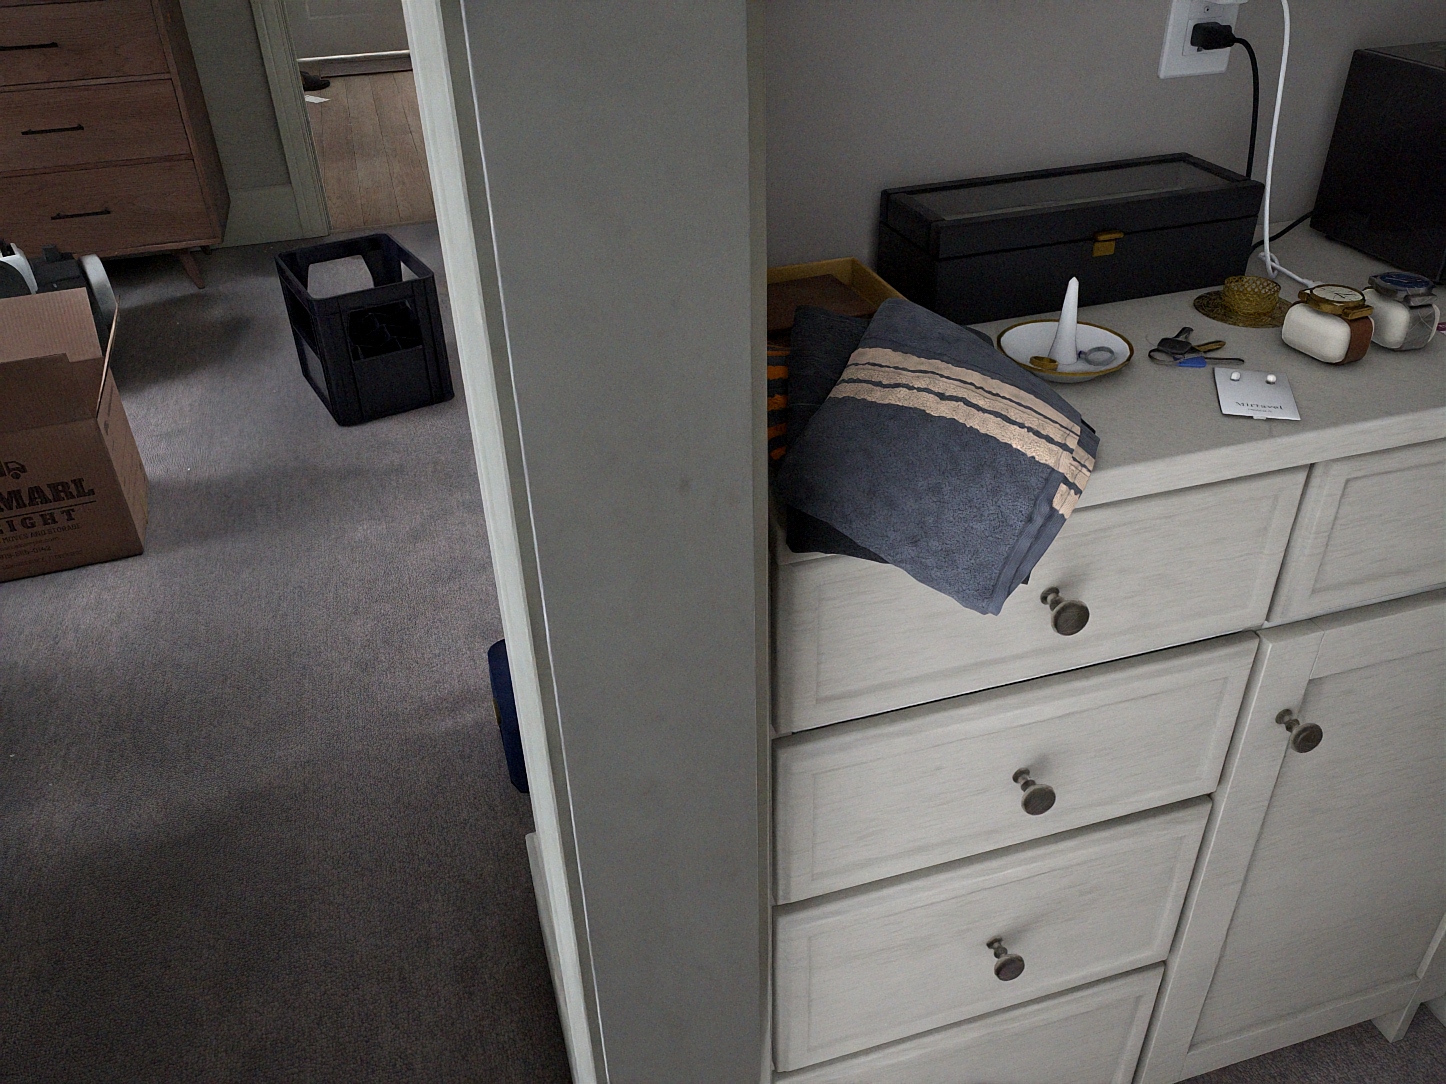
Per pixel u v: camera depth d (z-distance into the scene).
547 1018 1.466
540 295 0.537
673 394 0.584
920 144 1.012
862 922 0.945
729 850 0.775
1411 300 0.860
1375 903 1.190
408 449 2.736
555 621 0.636
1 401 2.123
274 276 3.736
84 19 3.155
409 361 2.847
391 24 6.742
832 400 0.727
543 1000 1.488
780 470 0.681
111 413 2.365
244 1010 1.486
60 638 2.154
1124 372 0.868
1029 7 0.976
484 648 2.098
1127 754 0.935
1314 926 1.178
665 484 0.610
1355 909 1.184
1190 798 1.015
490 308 0.538
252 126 3.832
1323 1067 1.385
